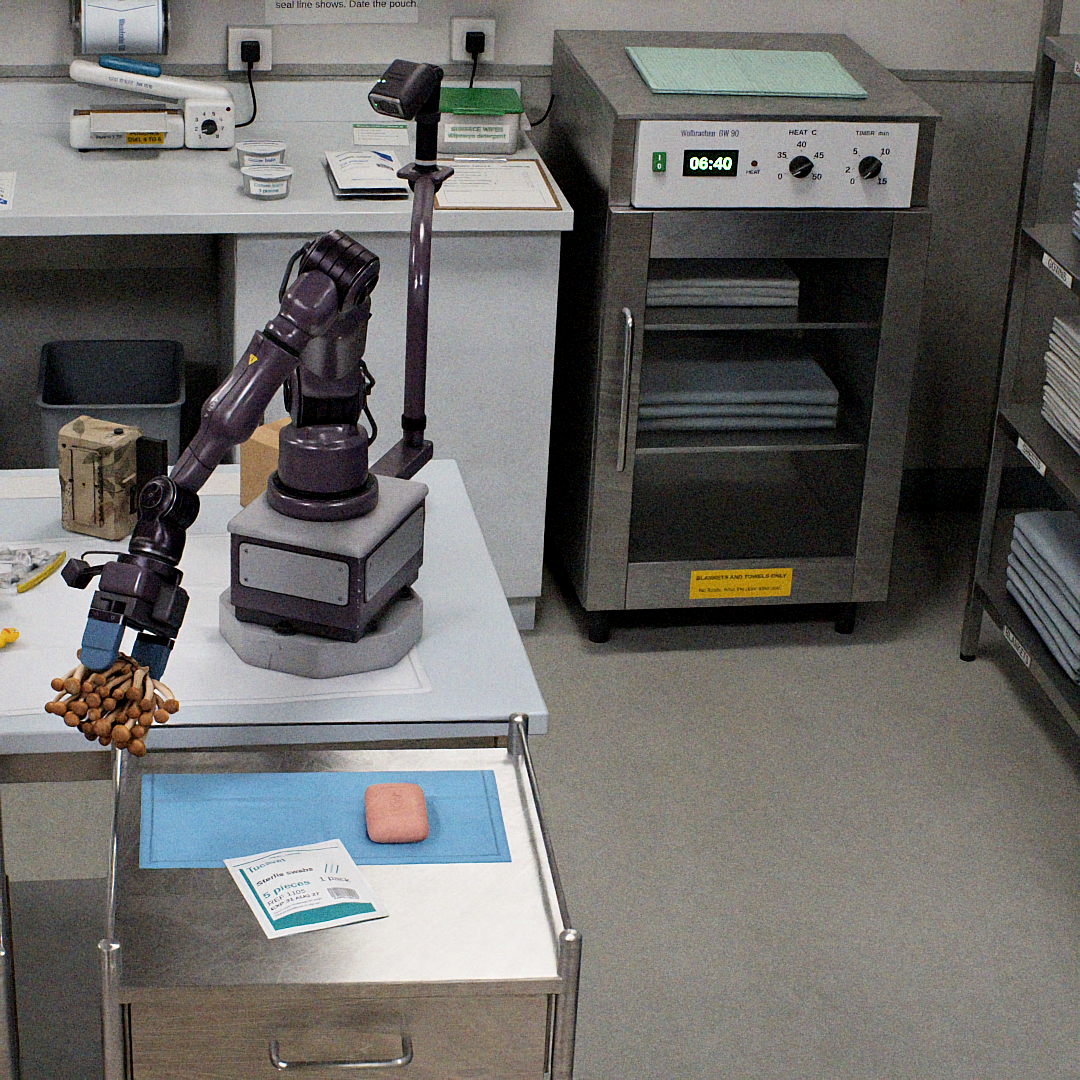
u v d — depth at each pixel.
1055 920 4.119
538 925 2.488
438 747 2.921
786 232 4.571
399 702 2.894
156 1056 2.398
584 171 4.724
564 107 4.898
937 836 4.348
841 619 5.036
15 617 3.032
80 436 3.203
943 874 4.235
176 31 4.878
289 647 2.923
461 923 2.484
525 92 5.060
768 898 4.141
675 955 3.974
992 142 5.288
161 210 4.403
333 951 2.427
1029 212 4.574
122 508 3.234
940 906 4.143
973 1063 3.746
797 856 4.266
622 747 4.579
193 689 2.893
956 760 4.598
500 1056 2.449
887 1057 3.751
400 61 3.195
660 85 4.575
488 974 2.406
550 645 4.934
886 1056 3.753
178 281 5.098
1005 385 4.718
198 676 2.922
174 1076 2.411
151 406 4.629
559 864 4.204
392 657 2.963
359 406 2.888
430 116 3.240
